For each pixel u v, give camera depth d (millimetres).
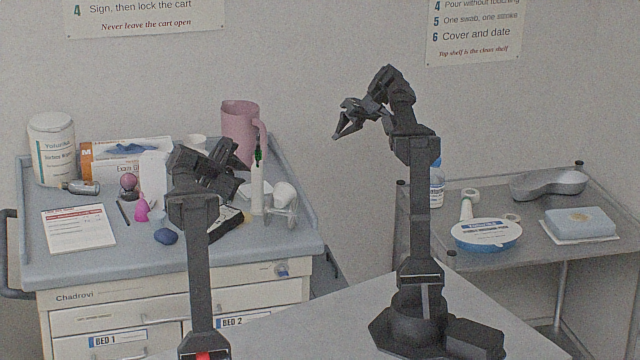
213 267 2502
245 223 2618
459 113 3208
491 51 3132
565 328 3615
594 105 3261
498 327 2403
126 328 2532
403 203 3079
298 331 2375
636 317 2999
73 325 2487
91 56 2832
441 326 2310
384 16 3000
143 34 2834
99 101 2894
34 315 3140
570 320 3573
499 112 3243
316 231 2590
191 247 2009
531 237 2920
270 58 2967
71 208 2657
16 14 2733
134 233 2568
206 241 2013
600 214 2951
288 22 2932
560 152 3369
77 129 2914
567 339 3428
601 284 3341
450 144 3249
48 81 2833
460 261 2802
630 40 3029
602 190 3269
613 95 3148
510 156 3327
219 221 2559
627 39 3044
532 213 3040
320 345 2330
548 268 3570
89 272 2422
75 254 2480
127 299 2495
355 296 2502
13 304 3106
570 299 3555
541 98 3259
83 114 2899
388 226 3326
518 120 3274
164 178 2613
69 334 2496
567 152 3376
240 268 2537
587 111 3306
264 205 2701
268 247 2522
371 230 3316
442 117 3198
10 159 2904
